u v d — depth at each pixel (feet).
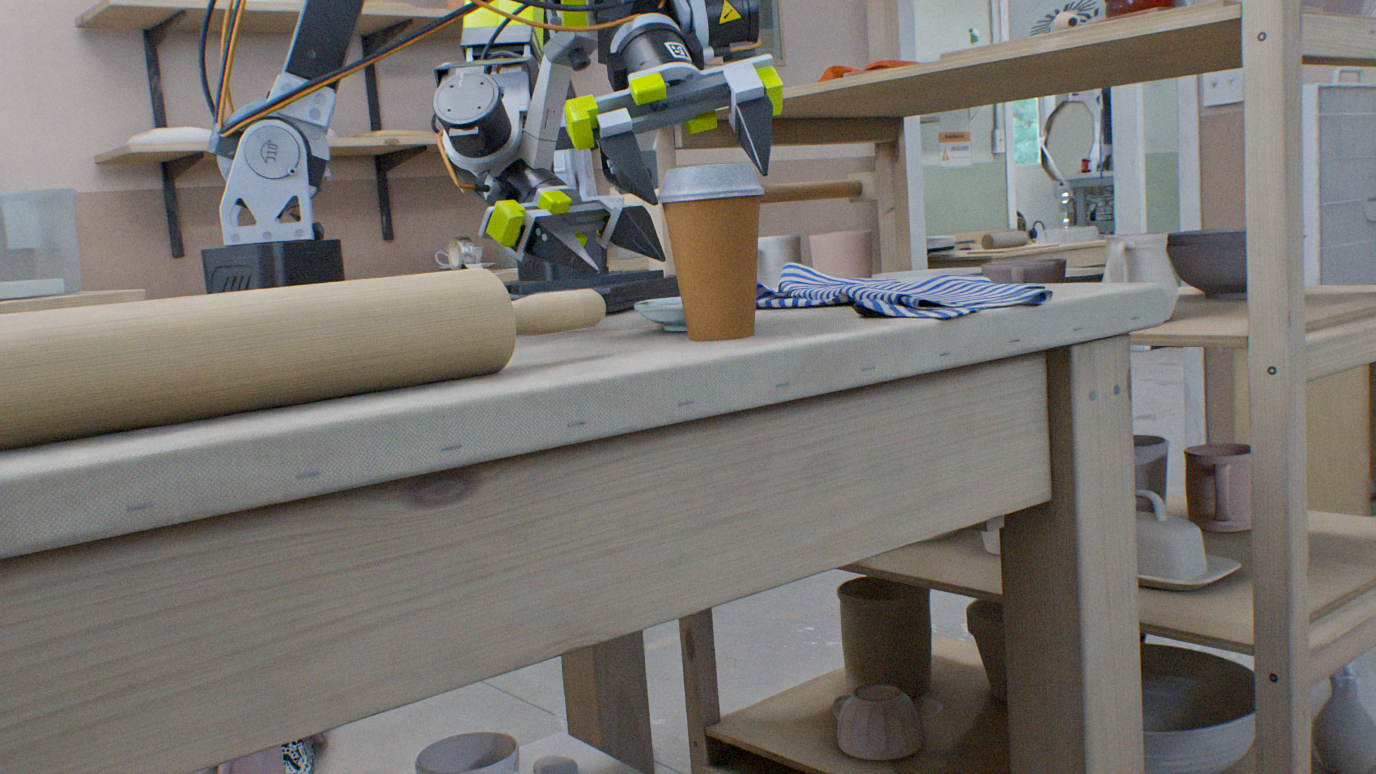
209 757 2.246
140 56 9.817
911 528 3.341
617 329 3.612
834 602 10.363
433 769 5.035
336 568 2.370
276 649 2.309
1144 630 4.392
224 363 2.262
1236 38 4.395
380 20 10.185
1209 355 11.961
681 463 2.856
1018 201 40.928
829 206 14.401
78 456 1.991
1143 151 23.961
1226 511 5.336
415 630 2.477
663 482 2.828
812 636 9.578
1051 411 3.671
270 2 9.421
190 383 2.233
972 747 5.856
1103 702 3.786
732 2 3.307
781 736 6.149
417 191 11.299
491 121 3.482
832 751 5.933
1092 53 4.505
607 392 2.557
